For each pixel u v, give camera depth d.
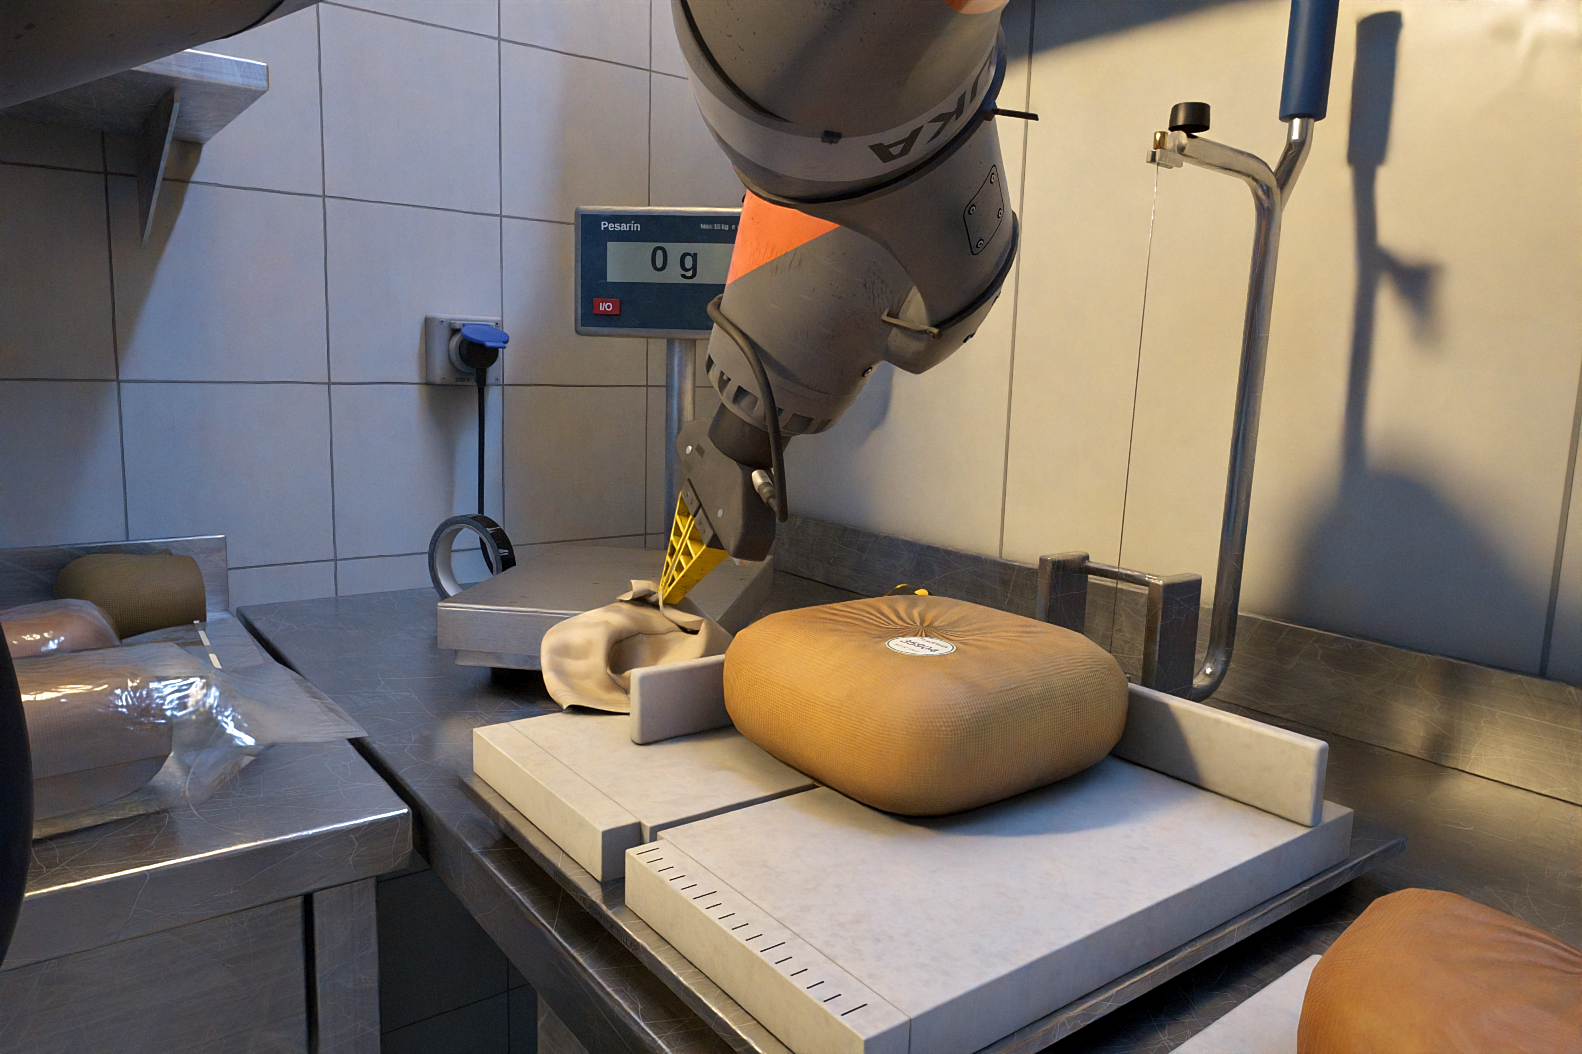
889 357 0.629
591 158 1.334
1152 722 0.622
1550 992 0.333
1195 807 0.574
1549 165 0.723
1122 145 0.988
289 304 1.150
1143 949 0.469
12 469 1.024
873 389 1.285
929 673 0.537
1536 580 0.745
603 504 1.409
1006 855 0.511
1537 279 0.733
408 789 0.693
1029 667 0.563
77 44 0.132
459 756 0.747
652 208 1.147
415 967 1.338
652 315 1.160
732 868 0.490
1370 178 0.815
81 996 0.583
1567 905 0.582
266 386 1.148
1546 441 0.734
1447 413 0.783
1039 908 0.462
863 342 0.623
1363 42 0.813
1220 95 0.908
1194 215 0.934
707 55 0.411
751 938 0.431
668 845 0.511
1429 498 0.796
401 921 1.319
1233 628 0.813
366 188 1.181
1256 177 0.757
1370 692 0.825
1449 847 0.650
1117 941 0.456
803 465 1.404
